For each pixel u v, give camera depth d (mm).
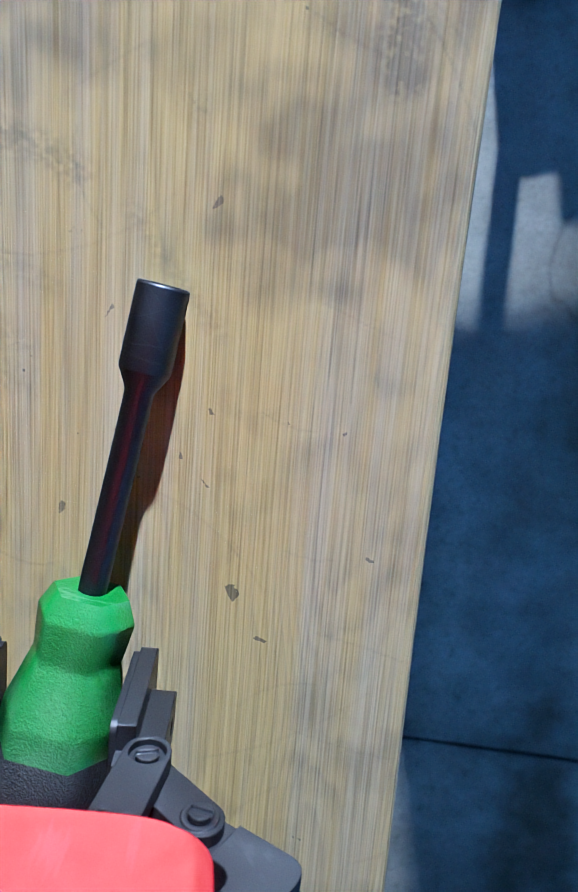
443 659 1236
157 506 249
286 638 256
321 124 218
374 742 262
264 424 239
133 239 229
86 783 240
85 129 223
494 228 1076
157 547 252
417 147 217
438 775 1286
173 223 227
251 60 215
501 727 1256
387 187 220
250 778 270
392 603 250
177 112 220
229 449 242
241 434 241
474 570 1197
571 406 1125
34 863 164
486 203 1069
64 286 234
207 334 234
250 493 245
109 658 237
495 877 1321
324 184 221
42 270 234
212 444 242
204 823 196
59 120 223
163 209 227
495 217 1073
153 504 249
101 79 220
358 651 255
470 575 1199
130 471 231
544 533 1173
